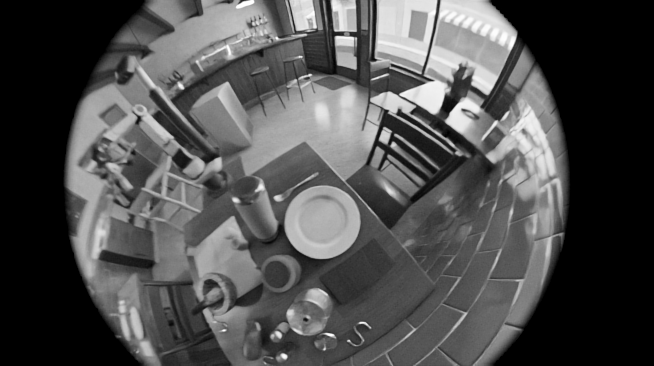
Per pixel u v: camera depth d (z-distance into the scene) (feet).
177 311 1.224
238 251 1.406
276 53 6.108
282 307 1.071
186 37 4.606
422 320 0.674
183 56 5.671
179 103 4.879
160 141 1.118
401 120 1.627
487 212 1.006
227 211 1.689
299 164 1.879
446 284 0.834
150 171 6.338
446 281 0.869
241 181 0.897
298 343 0.858
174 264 3.630
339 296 1.057
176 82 4.325
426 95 2.456
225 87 4.060
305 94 7.726
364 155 4.794
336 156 4.941
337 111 6.315
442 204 3.026
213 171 1.717
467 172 2.822
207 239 1.519
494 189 1.105
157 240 4.266
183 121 1.176
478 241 0.861
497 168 1.272
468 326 0.296
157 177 2.492
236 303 1.104
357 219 1.353
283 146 5.603
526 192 0.458
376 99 4.042
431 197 3.665
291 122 6.370
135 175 4.780
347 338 0.843
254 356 0.650
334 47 7.067
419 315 0.757
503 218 0.668
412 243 2.681
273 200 1.670
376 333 0.822
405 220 3.512
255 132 6.479
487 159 1.466
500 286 0.301
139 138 6.201
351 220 1.365
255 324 0.906
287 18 6.999
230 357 0.720
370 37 4.549
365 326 0.882
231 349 0.788
